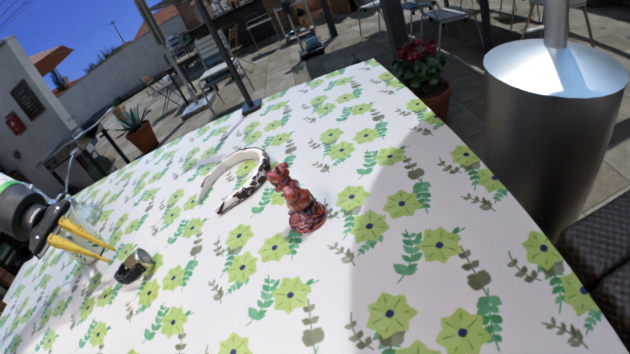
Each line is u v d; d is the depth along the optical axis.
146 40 8.625
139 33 17.991
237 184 0.545
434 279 0.286
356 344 0.261
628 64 1.630
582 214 1.019
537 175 0.657
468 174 0.376
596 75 0.471
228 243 0.430
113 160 3.837
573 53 0.520
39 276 0.568
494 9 3.511
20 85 2.046
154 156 0.841
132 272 0.408
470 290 0.262
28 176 2.711
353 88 0.696
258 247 0.404
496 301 0.243
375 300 0.292
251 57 5.483
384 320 0.271
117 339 0.344
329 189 0.448
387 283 0.302
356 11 5.893
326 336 0.277
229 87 4.263
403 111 0.546
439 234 0.325
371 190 0.417
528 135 0.610
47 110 2.313
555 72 0.519
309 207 0.398
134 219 0.590
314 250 0.369
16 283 1.605
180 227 0.504
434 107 1.601
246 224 0.450
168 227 0.518
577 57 0.511
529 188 0.701
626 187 0.994
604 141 0.534
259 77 4.070
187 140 0.827
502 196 0.329
